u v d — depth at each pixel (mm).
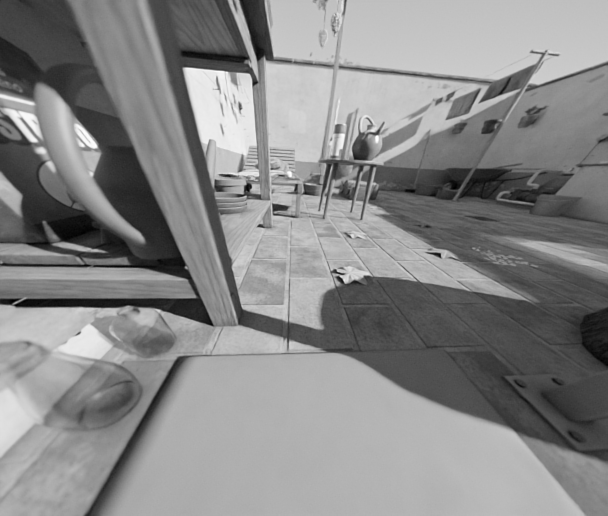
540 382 311
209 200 237
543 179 2609
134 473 199
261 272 598
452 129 3201
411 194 3324
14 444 217
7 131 282
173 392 269
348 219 1335
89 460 208
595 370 342
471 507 189
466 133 3251
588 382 247
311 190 2384
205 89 1289
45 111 166
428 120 3100
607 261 842
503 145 3119
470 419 258
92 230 411
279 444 225
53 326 246
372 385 292
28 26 430
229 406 257
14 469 201
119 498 184
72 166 182
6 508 177
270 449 221
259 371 303
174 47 160
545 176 2590
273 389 280
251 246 788
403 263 713
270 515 179
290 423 244
